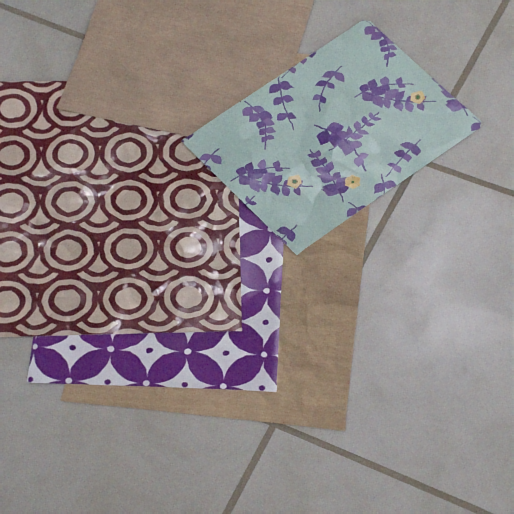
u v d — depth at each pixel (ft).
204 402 1.898
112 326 1.938
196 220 1.991
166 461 1.875
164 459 1.876
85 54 2.104
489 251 1.961
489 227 1.974
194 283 1.956
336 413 1.881
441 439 1.865
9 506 1.866
